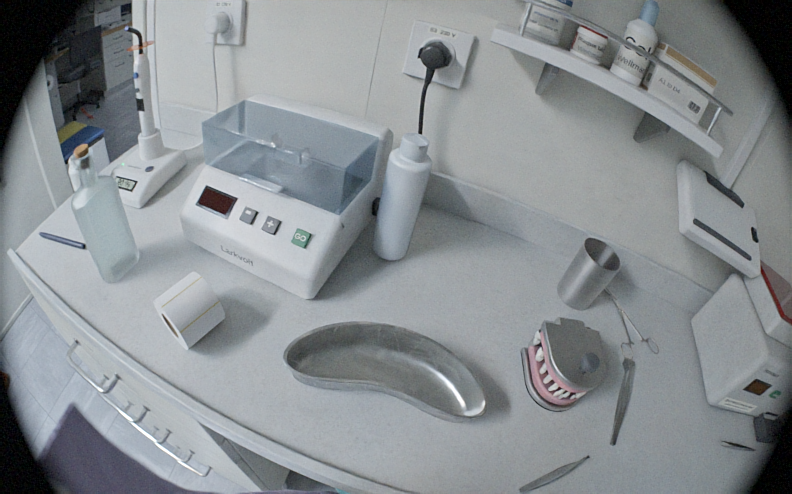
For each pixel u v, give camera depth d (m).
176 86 0.582
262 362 0.357
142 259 0.405
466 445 0.337
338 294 0.439
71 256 0.372
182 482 0.873
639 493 0.308
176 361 0.329
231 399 0.320
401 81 0.492
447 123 0.518
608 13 0.334
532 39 0.333
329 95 0.535
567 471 0.316
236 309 0.393
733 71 0.297
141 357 0.318
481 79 0.458
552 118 0.463
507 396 0.385
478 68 0.448
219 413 0.306
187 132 0.629
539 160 0.512
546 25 0.326
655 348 0.478
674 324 0.527
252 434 0.291
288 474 1.001
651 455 0.346
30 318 1.016
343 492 0.597
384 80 0.497
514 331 0.452
